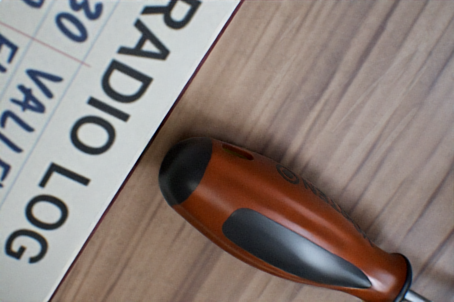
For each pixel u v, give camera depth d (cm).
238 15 22.6
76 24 20.8
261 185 22.6
